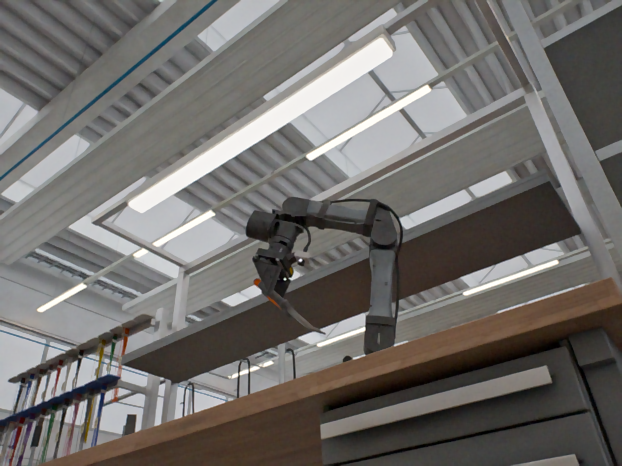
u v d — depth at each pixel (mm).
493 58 6438
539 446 686
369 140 8274
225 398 11170
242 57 5164
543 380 685
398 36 6726
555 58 1258
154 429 1093
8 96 7641
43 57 6214
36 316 8469
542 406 704
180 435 1038
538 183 1312
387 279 1205
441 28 6024
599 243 1414
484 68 6673
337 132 7903
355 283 1662
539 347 760
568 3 4531
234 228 8953
